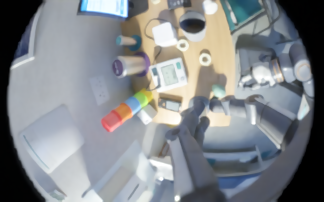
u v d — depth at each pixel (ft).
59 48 0.593
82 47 0.949
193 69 1.383
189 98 1.616
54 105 0.644
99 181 1.017
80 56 0.957
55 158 0.485
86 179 0.813
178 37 1.250
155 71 1.380
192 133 0.208
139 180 1.532
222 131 4.004
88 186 0.776
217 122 1.550
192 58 1.315
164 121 2.079
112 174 1.342
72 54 0.822
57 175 0.383
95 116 1.275
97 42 1.185
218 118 1.513
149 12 1.187
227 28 0.853
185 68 1.432
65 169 0.561
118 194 0.936
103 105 1.436
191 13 0.724
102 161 1.240
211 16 0.867
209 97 1.449
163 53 1.469
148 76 1.778
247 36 1.894
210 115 1.563
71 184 0.516
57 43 0.533
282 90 1.641
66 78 0.804
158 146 3.333
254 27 1.499
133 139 2.115
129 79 2.050
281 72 0.229
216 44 1.057
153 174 2.858
